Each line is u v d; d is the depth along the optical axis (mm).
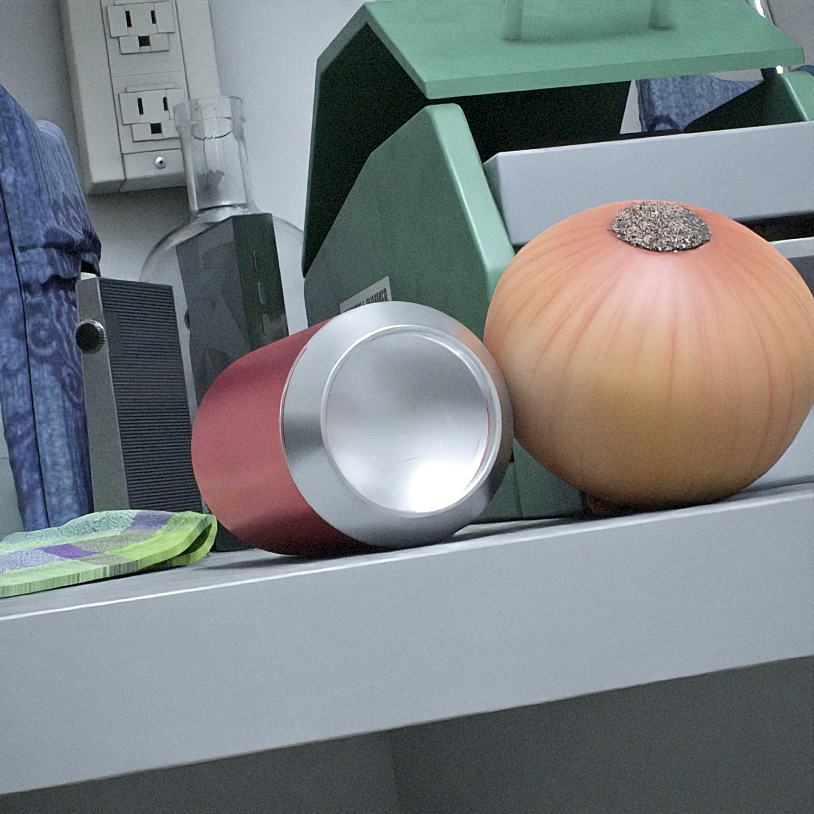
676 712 661
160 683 455
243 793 1045
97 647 452
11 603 559
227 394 595
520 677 475
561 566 480
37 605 504
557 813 799
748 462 548
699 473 544
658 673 484
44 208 799
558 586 479
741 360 533
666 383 529
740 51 756
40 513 791
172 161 1038
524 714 825
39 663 449
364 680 466
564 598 479
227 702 458
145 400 770
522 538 479
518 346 548
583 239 554
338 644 465
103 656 452
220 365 886
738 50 757
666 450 537
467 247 695
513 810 858
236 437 574
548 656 477
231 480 587
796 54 760
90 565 671
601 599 482
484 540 513
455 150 710
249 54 1090
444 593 472
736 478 552
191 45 1045
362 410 539
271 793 1049
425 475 542
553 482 639
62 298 806
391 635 469
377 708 466
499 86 731
